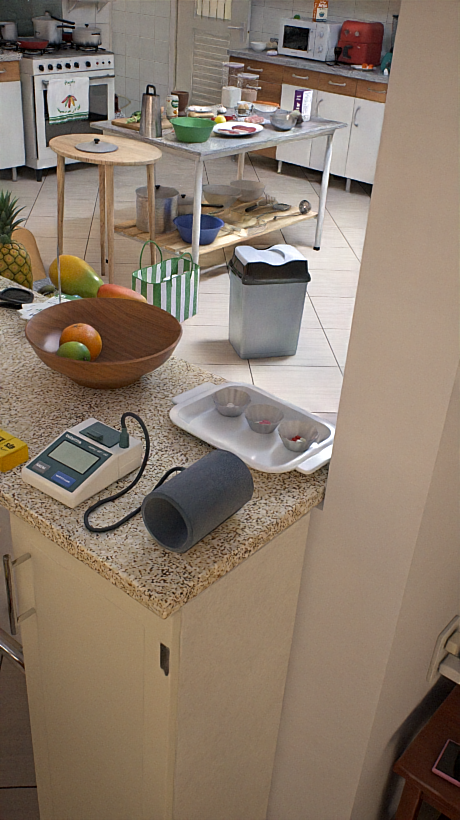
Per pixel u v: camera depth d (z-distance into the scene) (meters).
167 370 1.460
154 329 1.475
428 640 1.353
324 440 1.265
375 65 6.133
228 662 1.155
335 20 6.406
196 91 7.429
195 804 1.263
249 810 1.474
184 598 0.985
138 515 1.093
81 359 1.336
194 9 7.111
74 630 1.164
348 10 6.305
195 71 7.348
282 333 3.697
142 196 4.395
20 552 1.188
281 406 1.334
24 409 1.310
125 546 1.037
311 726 1.383
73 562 1.094
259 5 6.801
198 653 1.070
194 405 1.320
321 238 5.318
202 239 4.329
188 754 1.169
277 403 1.339
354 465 1.107
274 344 3.718
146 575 0.993
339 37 6.154
